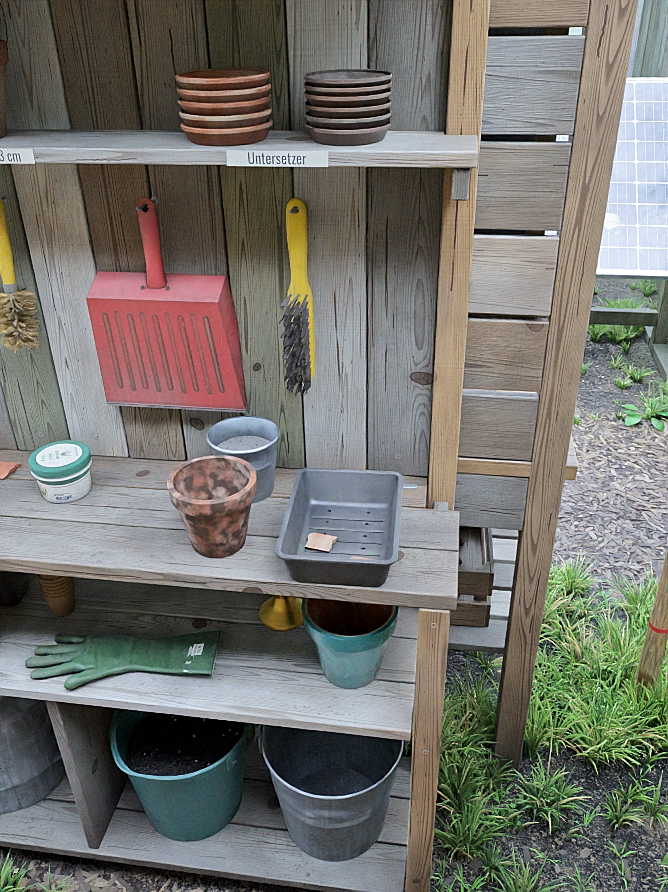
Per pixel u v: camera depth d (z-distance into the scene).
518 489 1.434
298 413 1.339
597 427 3.169
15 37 1.099
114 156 1.026
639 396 3.312
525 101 1.108
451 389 1.245
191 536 1.180
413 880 1.470
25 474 1.403
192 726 1.639
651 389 3.438
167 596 1.554
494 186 1.173
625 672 2.015
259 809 1.666
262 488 1.303
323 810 1.445
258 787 1.711
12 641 1.460
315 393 1.315
